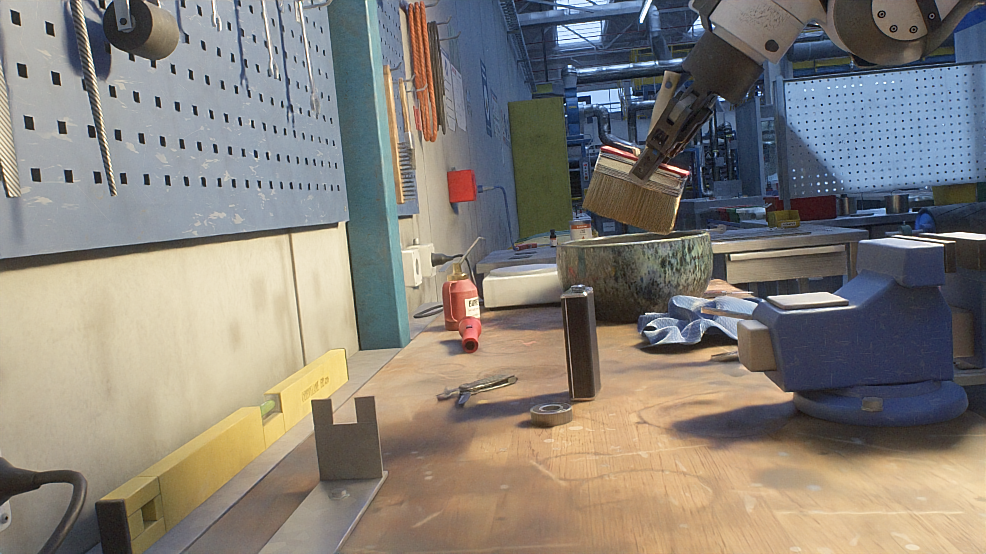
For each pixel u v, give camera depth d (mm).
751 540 518
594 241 1658
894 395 734
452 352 1309
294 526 605
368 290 1405
